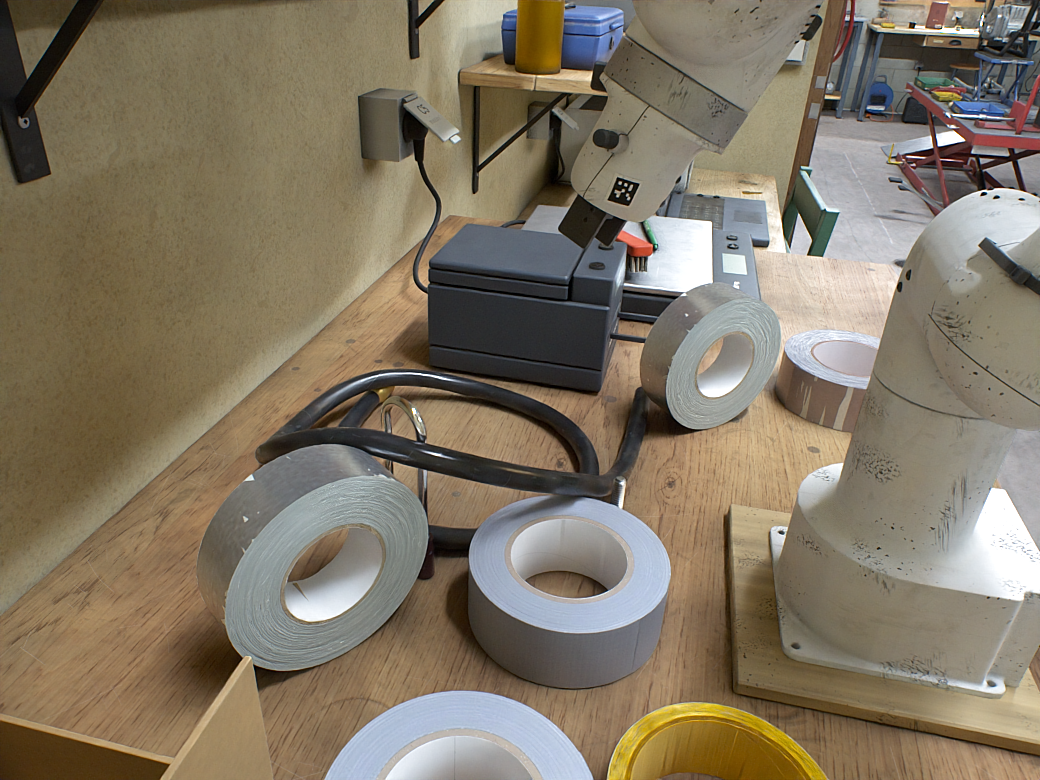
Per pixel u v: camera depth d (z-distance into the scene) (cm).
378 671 48.7
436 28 112.9
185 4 60.4
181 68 61.0
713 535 61.2
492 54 142.2
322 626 47.4
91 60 52.2
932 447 43.1
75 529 57.6
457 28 121.7
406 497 47.6
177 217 63.3
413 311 96.2
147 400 63.2
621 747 39.7
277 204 77.9
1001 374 31.6
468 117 134.1
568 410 76.9
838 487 50.1
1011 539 48.5
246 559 41.6
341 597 49.1
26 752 35.0
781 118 221.0
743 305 69.2
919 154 584.5
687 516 63.1
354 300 98.6
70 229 52.7
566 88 122.0
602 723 46.0
